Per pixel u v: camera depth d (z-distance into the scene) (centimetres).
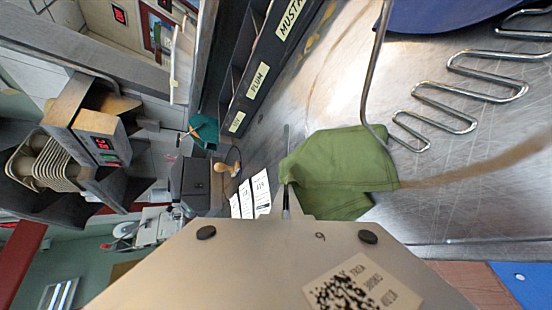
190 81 45.6
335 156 15.1
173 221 115.0
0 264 95.5
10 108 50.3
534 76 7.7
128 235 109.6
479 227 8.8
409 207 11.4
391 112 13.0
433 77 10.9
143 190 108.4
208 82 56.0
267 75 29.0
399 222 11.9
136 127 64.5
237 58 37.3
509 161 8.0
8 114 51.9
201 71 39.4
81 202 112.9
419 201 11.0
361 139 12.5
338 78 17.9
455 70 9.9
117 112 50.7
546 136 7.3
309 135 21.1
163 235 117.5
